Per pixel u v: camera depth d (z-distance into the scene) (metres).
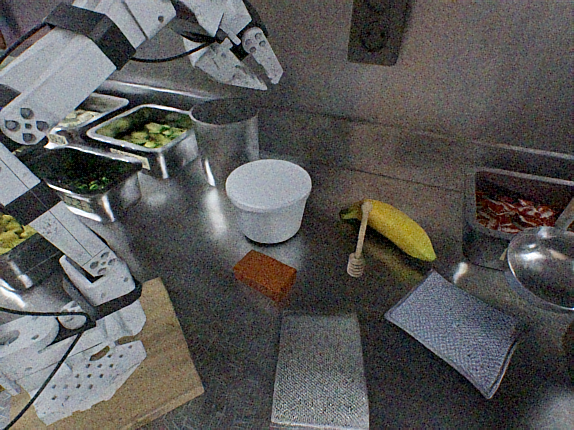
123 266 0.290
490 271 0.445
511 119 0.501
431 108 0.536
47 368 0.301
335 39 0.534
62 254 0.453
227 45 0.298
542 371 0.345
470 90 0.501
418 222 0.521
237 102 0.595
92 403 0.306
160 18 0.235
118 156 0.551
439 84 0.512
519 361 0.353
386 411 0.317
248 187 0.456
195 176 0.624
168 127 0.703
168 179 0.617
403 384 0.336
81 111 0.782
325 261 0.461
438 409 0.318
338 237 0.496
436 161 0.565
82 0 0.227
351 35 0.488
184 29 0.286
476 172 0.509
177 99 0.708
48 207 0.221
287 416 0.297
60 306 0.409
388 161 0.599
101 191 0.477
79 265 0.270
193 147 0.651
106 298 0.287
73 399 0.301
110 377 0.315
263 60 0.325
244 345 0.368
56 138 0.667
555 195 0.493
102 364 0.324
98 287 0.276
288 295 0.418
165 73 0.702
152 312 0.385
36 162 0.543
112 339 0.331
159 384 0.324
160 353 0.348
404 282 0.432
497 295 0.416
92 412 0.306
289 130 0.643
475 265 0.453
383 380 0.339
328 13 0.517
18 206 0.207
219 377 0.342
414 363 0.352
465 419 0.312
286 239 0.486
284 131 0.649
